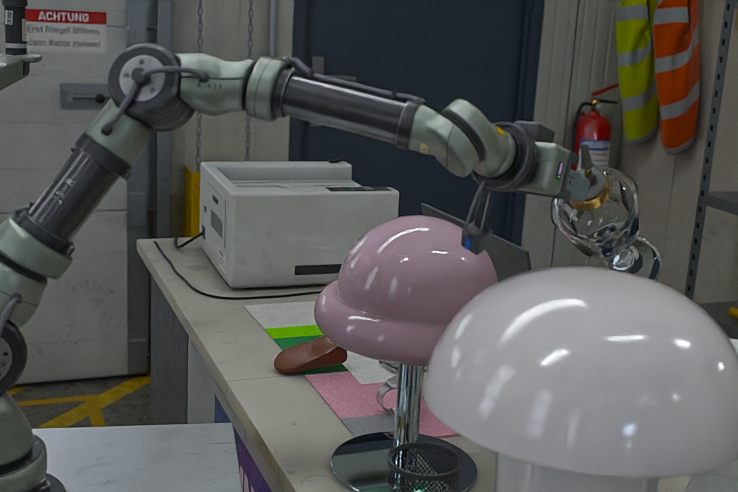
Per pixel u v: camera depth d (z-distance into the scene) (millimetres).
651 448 774
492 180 1009
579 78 3937
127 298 3399
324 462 1277
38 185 3201
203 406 1847
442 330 1106
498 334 837
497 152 960
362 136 3713
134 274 3388
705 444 789
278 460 1275
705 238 3631
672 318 832
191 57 972
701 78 3617
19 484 978
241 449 1581
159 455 1246
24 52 1386
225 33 3381
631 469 773
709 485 1073
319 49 3569
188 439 1295
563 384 787
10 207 3186
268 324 1780
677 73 3514
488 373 822
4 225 966
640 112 3762
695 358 808
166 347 2184
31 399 3256
